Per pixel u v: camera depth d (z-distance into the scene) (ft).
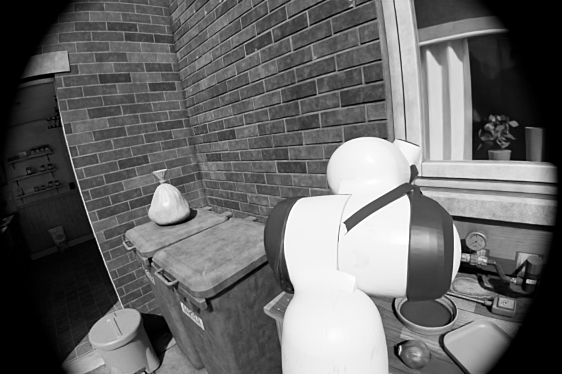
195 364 4.876
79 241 13.809
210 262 3.103
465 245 2.675
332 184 1.043
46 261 11.633
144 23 5.452
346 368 0.590
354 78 3.153
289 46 3.701
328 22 3.154
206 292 2.716
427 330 1.999
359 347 0.598
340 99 3.389
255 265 3.216
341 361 0.590
